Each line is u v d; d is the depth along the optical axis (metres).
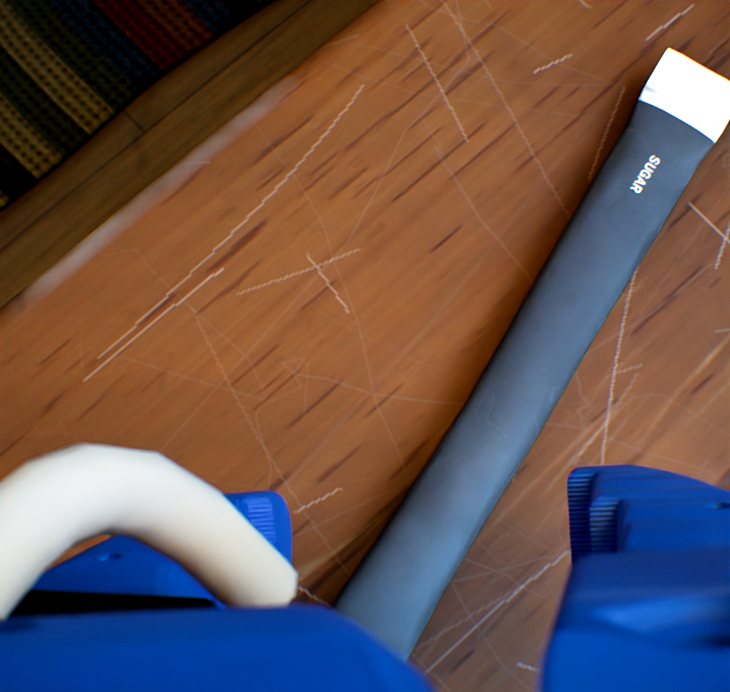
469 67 0.190
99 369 0.179
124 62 1.144
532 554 0.170
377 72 0.190
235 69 1.149
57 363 0.180
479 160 0.186
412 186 0.185
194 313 0.181
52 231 1.113
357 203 0.185
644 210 0.176
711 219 0.182
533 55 0.190
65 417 0.177
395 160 0.186
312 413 0.177
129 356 0.180
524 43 0.191
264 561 0.078
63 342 0.180
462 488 0.166
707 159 0.185
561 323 0.171
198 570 0.075
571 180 0.185
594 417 0.175
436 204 0.184
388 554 0.164
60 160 1.122
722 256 0.181
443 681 0.166
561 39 0.191
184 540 0.072
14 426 0.177
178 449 0.176
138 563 0.093
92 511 0.064
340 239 0.183
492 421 0.168
